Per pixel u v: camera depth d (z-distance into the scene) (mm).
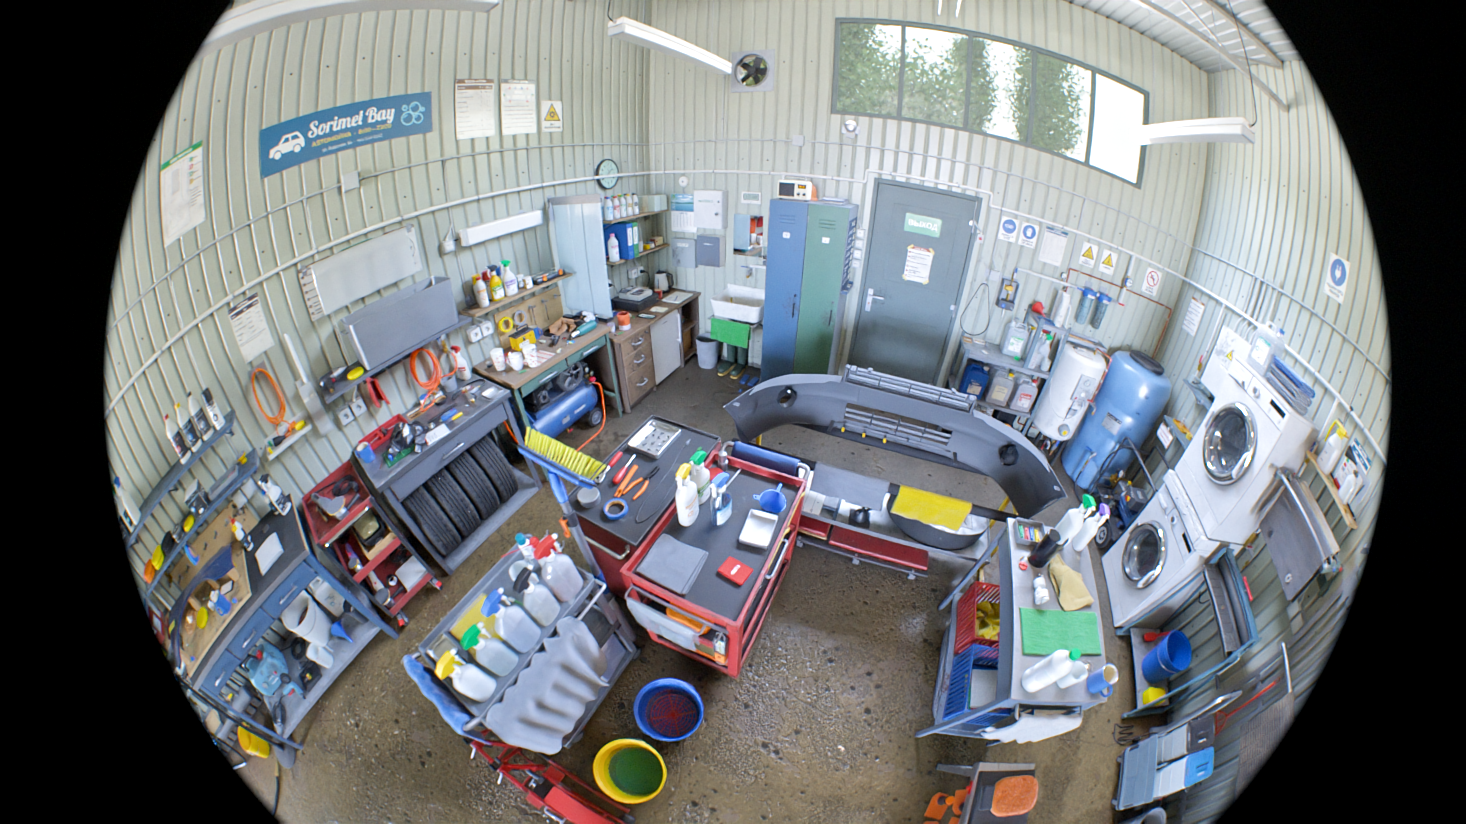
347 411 1355
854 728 1253
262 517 792
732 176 3134
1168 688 795
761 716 1330
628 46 2467
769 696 1419
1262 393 652
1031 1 1317
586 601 1340
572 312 3048
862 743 1182
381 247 1339
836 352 3470
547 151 2258
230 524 553
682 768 1085
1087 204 1989
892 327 3254
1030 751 927
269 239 721
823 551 2173
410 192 1447
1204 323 1477
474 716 655
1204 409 1420
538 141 2157
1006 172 2187
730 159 3056
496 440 2552
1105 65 1305
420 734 856
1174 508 1230
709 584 1169
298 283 961
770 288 3043
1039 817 568
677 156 3219
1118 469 2070
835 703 1375
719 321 3408
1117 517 1968
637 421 3213
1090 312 2366
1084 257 2191
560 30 1814
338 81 704
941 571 1997
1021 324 2589
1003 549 1296
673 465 1622
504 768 797
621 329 3035
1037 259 2406
